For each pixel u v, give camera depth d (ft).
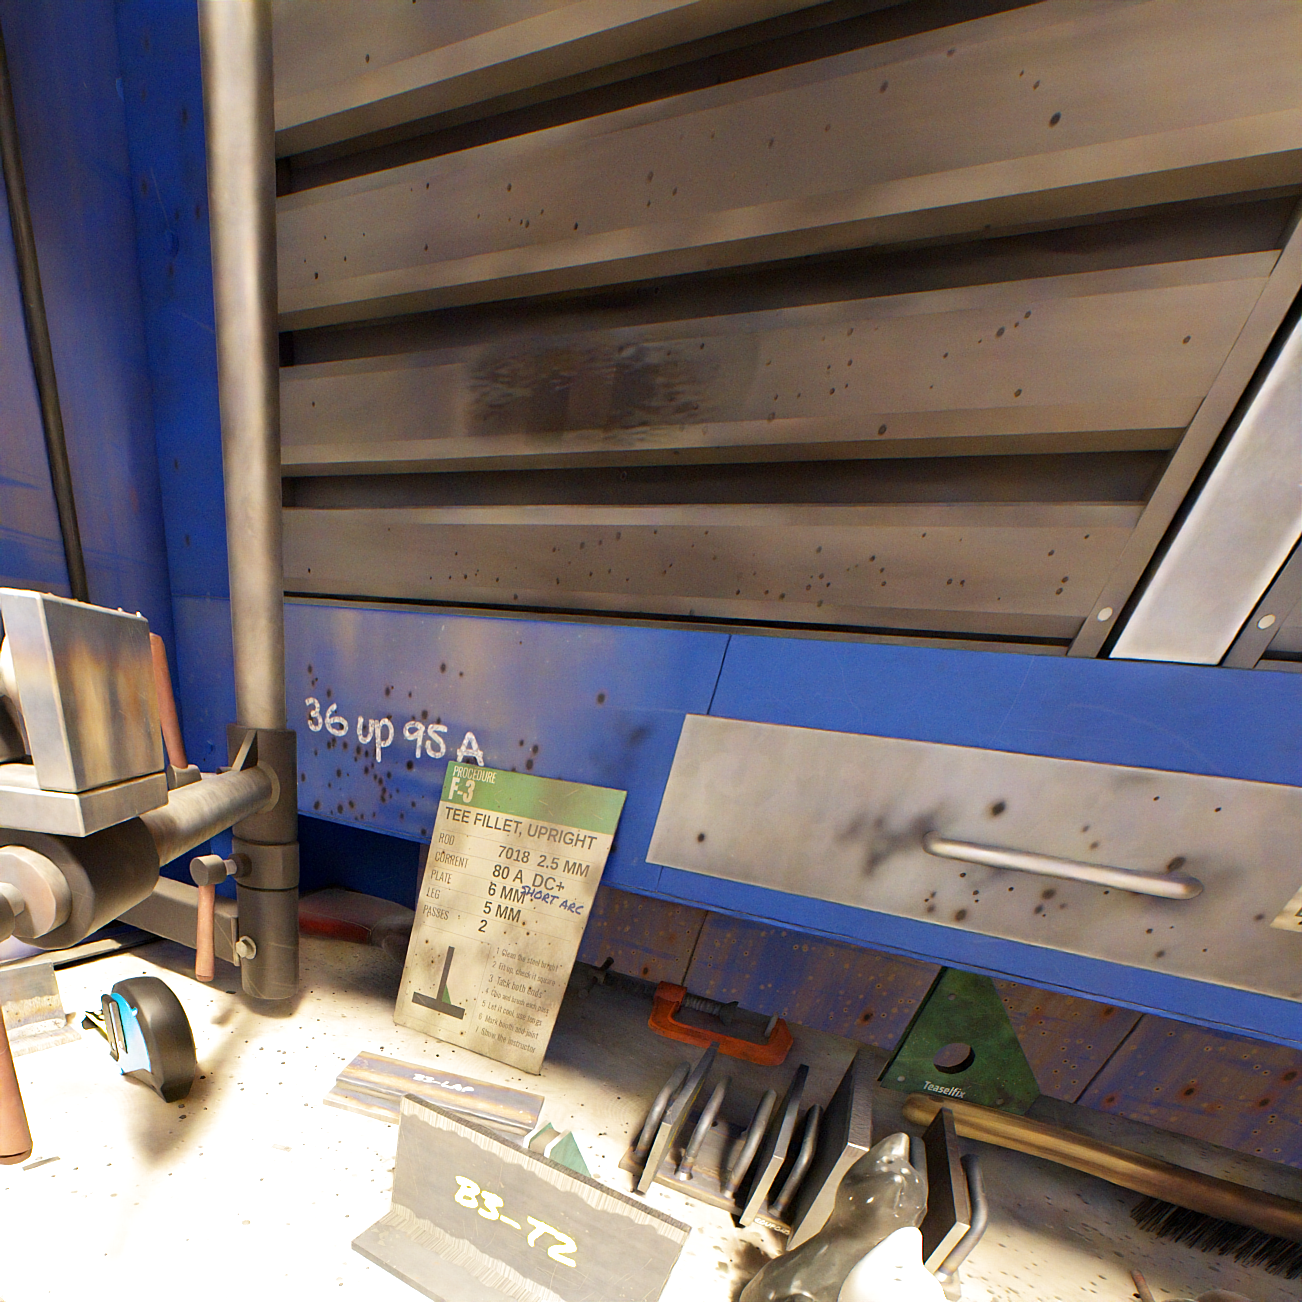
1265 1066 2.197
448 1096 1.553
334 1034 1.850
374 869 3.261
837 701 1.246
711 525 1.271
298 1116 1.490
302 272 1.444
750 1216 1.283
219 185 1.042
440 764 1.711
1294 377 0.873
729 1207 1.353
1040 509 1.062
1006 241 1.038
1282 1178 1.724
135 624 0.720
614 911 3.112
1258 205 0.921
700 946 2.977
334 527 1.643
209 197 1.063
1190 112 0.852
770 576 1.258
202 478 1.714
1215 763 1.040
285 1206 1.235
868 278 1.124
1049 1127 1.487
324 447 1.577
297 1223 1.200
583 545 1.391
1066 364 0.984
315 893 2.661
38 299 1.404
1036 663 1.093
